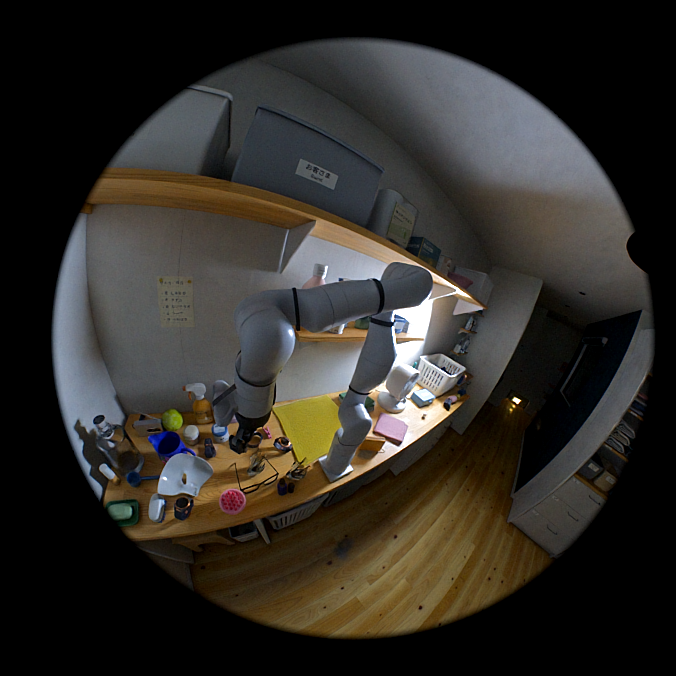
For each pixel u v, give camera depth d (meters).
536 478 1.007
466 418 2.063
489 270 1.793
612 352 0.727
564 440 0.935
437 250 0.788
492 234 1.098
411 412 1.082
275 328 0.183
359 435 0.487
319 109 0.359
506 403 3.301
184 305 0.455
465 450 1.820
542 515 0.664
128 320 0.341
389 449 0.767
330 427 0.809
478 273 1.088
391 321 0.427
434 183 0.792
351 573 0.585
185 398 0.564
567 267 0.826
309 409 0.883
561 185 0.324
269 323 0.180
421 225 0.887
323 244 0.655
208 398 0.632
